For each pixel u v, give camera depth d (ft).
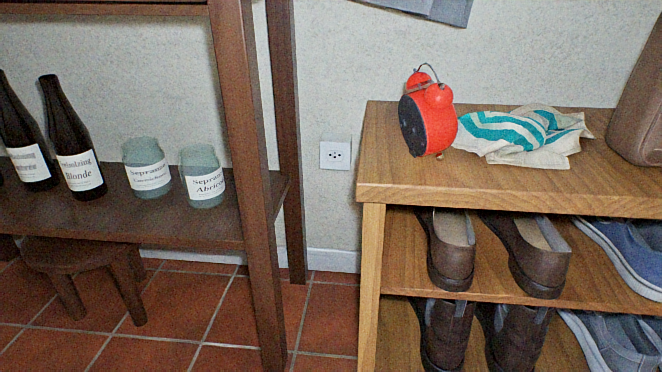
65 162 2.268
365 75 2.496
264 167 1.833
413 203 1.649
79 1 1.557
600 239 2.208
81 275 3.299
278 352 2.419
